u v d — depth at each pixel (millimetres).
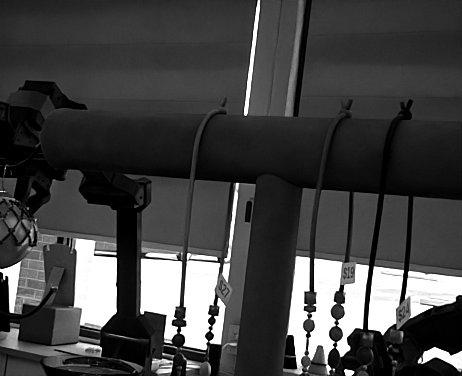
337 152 459
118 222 1567
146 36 4440
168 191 4256
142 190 1489
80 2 4696
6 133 1179
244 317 486
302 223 3859
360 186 461
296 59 3970
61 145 562
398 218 3632
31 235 760
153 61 4397
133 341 1605
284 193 484
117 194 1459
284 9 3978
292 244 487
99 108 4544
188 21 4313
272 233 483
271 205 484
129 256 1573
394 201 3649
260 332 480
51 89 1234
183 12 4335
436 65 3626
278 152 478
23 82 4848
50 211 4638
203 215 4135
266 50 4003
